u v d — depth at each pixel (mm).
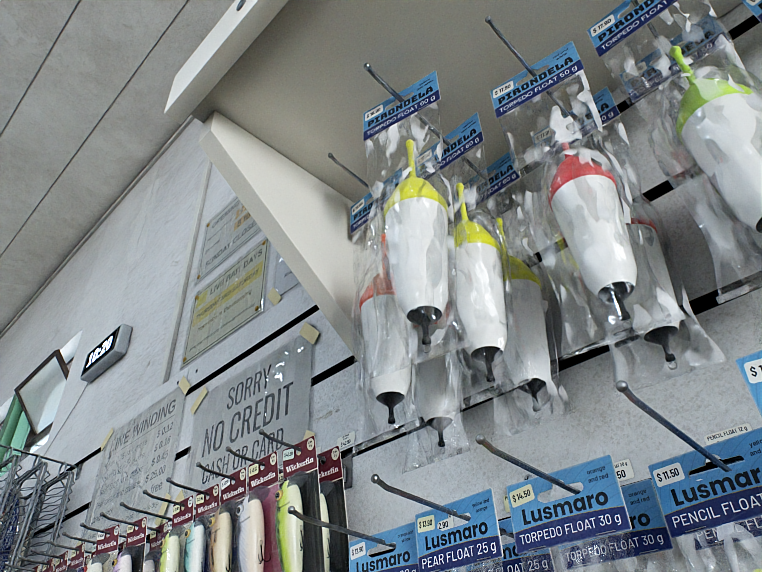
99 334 1540
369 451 585
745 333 377
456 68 521
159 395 1029
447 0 471
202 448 834
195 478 813
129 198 1962
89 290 1828
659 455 384
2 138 1823
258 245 1036
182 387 964
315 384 700
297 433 683
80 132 1818
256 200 536
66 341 1769
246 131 564
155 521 840
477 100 549
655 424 394
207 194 1371
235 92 531
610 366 435
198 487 796
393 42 498
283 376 757
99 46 1592
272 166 569
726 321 389
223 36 476
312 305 781
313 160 599
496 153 603
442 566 368
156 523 835
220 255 1147
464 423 513
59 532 1103
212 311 1061
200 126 1679
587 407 435
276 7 449
